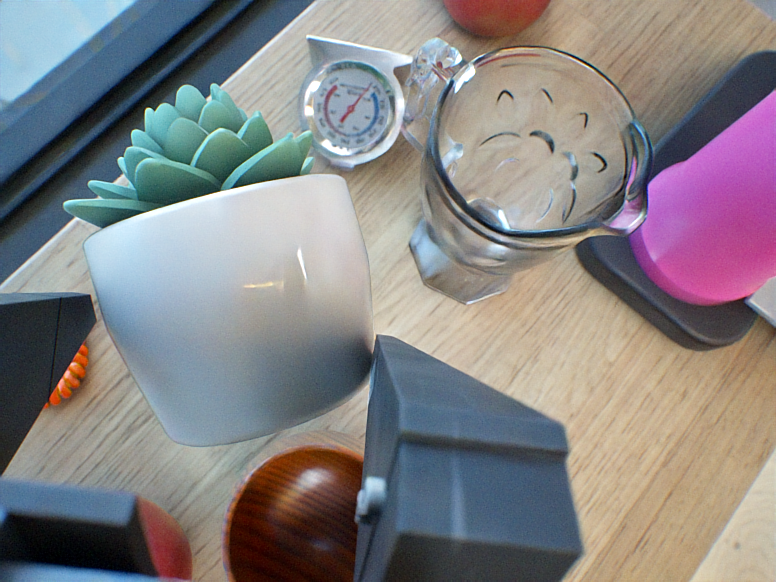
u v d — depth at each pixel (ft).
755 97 1.146
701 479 1.033
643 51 1.240
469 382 0.371
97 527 0.222
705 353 1.089
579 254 1.100
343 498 0.961
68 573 0.221
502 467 0.275
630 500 1.016
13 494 0.222
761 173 0.746
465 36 1.219
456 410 0.288
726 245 0.860
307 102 1.069
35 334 0.471
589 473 1.023
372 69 1.053
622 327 1.090
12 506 0.218
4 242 1.267
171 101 1.373
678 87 1.224
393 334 1.059
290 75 1.170
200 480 0.978
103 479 0.968
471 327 1.071
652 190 1.024
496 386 1.048
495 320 1.077
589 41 1.237
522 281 1.099
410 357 0.446
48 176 1.285
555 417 1.042
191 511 0.965
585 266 1.096
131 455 0.980
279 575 0.896
